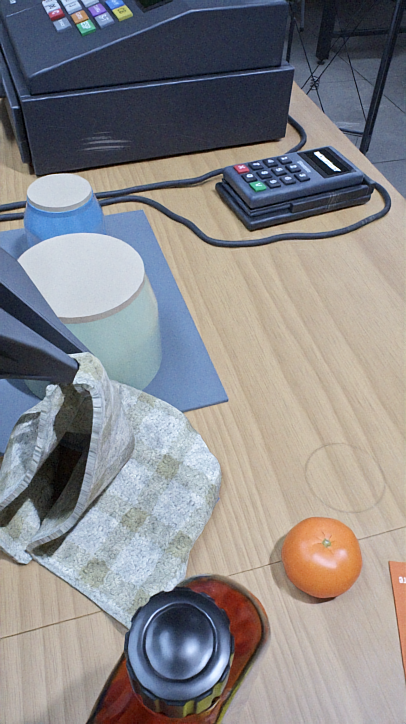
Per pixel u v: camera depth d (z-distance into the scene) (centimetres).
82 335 42.3
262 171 66.7
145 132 72.4
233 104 73.9
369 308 57.6
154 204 68.1
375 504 42.9
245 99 74.0
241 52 70.2
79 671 34.7
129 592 36.9
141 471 42.8
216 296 58.1
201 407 48.4
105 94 67.3
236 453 45.5
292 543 37.3
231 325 55.4
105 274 44.6
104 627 36.4
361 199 69.3
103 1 72.0
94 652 35.4
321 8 409.9
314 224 67.2
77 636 36.0
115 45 64.6
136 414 45.3
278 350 53.3
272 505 42.6
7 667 34.7
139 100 69.2
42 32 70.4
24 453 36.0
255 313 56.6
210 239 63.5
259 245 64.1
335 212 69.0
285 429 47.3
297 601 37.9
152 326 46.5
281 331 55.0
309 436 46.9
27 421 37.6
